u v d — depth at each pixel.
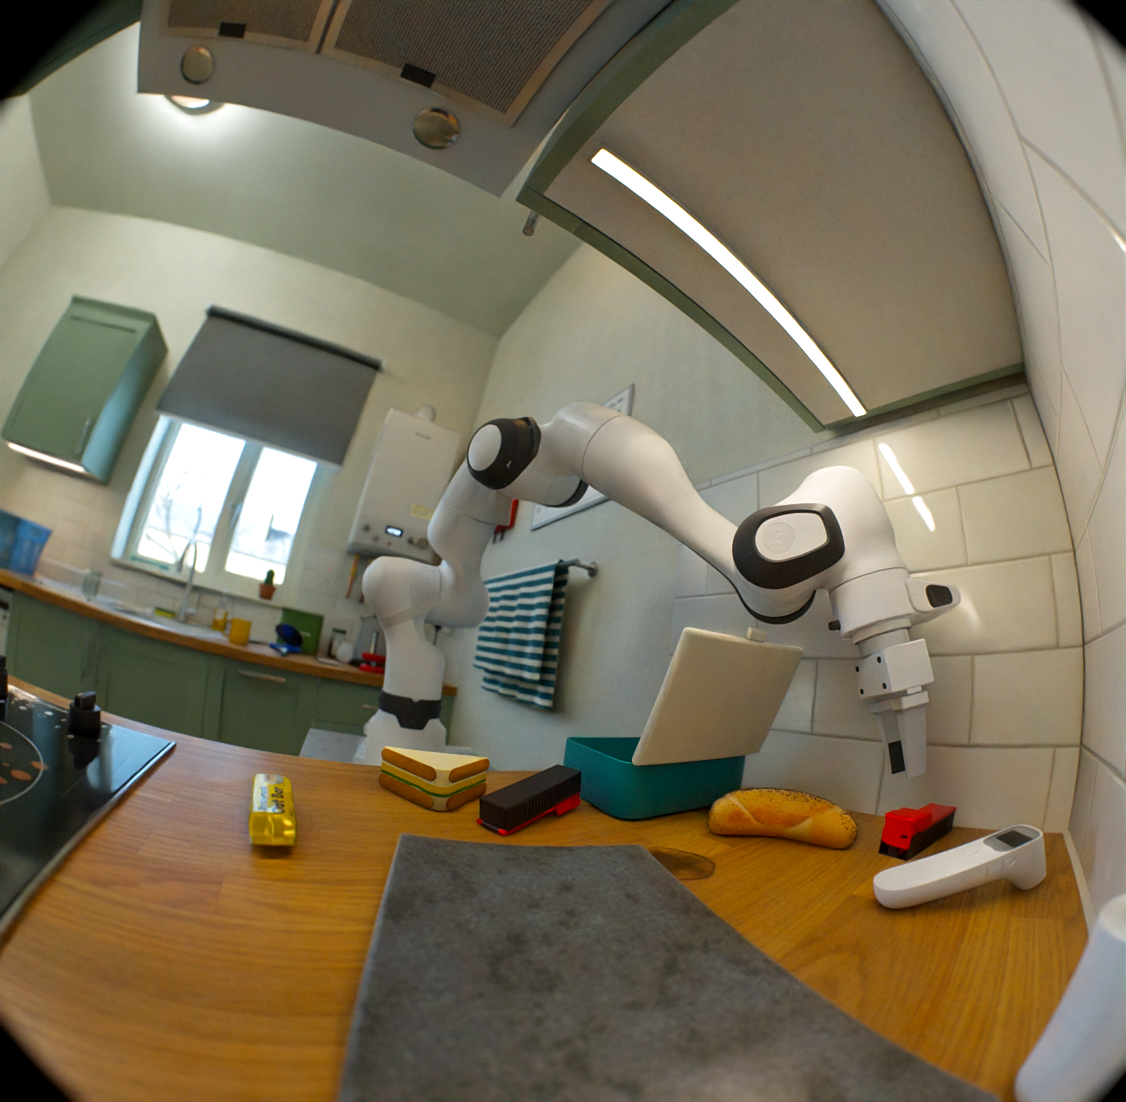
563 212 0.280
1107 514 0.142
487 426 0.556
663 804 0.387
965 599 0.346
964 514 0.362
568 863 0.240
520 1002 0.104
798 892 0.216
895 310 0.299
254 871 0.149
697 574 0.698
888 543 0.343
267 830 0.182
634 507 0.524
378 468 1.770
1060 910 0.090
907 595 0.317
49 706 0.161
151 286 1.200
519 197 0.266
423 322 2.231
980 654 0.318
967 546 0.354
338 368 1.895
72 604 0.707
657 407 0.921
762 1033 0.083
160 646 0.921
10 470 0.728
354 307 1.970
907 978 0.101
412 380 2.164
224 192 1.154
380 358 2.056
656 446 0.492
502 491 0.598
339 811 0.267
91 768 0.137
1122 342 0.068
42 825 0.063
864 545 0.347
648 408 0.950
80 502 1.031
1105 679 0.154
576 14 0.168
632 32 0.187
